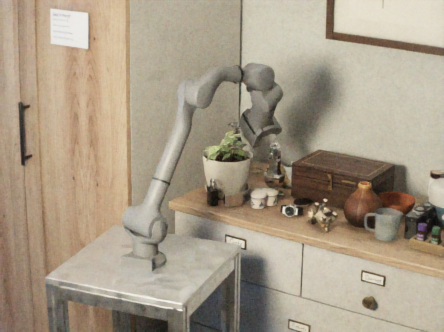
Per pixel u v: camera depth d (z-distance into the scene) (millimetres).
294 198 3038
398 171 3118
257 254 2881
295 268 2822
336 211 2942
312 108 3227
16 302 3365
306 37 3168
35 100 3043
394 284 2660
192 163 3187
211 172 2994
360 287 2721
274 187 3042
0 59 3095
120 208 2965
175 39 2983
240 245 2704
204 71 3144
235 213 2911
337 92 3161
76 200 3069
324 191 2973
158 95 2967
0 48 3083
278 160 3020
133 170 2934
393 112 3074
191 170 3190
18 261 3287
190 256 2625
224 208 2947
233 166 2970
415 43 2959
